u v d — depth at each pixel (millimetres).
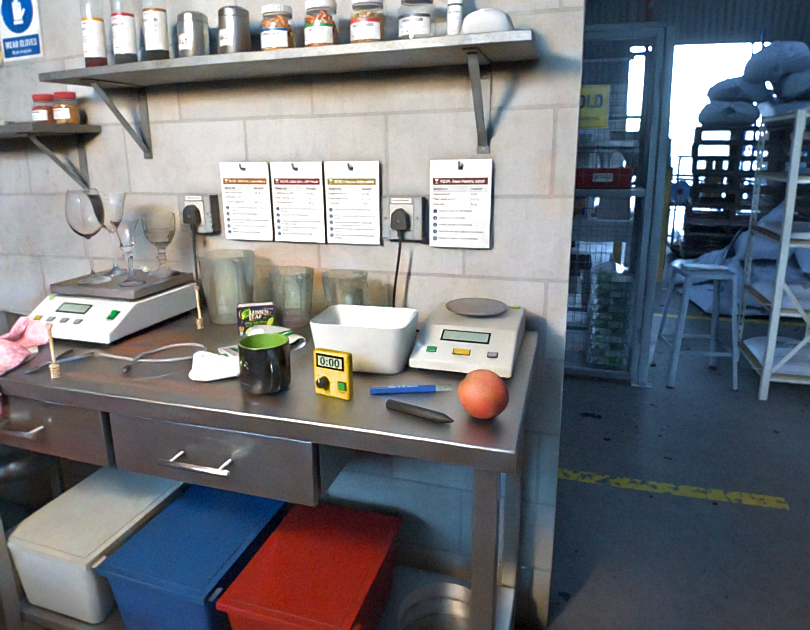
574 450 2550
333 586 1216
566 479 2326
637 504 2149
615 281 3384
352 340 1098
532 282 1376
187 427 1020
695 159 5535
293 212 1514
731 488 2225
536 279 1371
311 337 1350
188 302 1548
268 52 1205
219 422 979
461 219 1375
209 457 1020
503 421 912
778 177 2922
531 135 1302
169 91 1572
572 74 1247
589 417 2863
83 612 1359
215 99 1533
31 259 1877
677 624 1580
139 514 1474
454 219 1381
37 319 1375
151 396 1034
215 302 1448
